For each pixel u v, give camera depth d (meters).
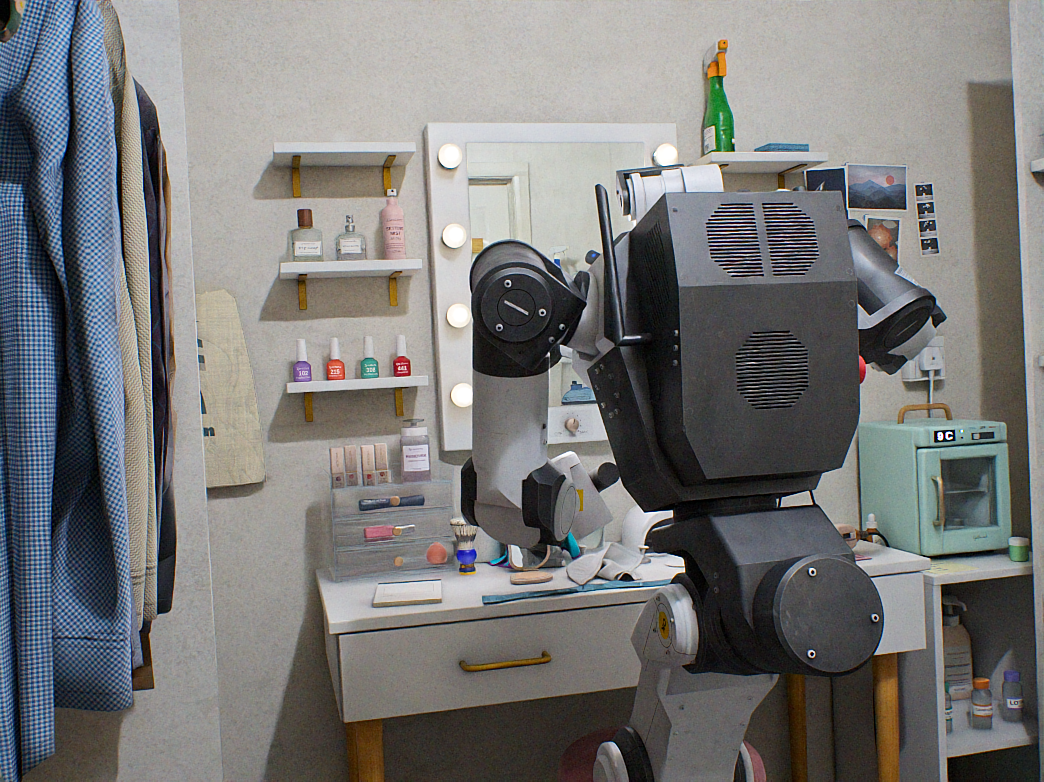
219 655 1.921
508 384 1.176
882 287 1.224
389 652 1.542
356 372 1.973
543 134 2.005
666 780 1.294
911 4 2.235
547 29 2.052
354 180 1.969
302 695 1.956
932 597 1.838
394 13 1.983
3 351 0.818
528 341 1.117
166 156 1.442
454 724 2.023
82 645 0.833
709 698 1.230
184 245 1.448
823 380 1.065
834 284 1.063
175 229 1.445
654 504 1.173
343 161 1.920
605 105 2.080
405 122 1.990
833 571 0.973
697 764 1.292
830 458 1.071
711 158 2.000
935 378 2.218
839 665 0.954
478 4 2.020
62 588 0.843
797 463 1.063
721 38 2.136
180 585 1.452
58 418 0.834
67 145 0.832
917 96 2.241
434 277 1.967
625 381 1.130
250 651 1.934
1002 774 2.090
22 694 0.814
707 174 1.253
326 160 1.903
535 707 2.060
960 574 1.843
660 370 1.085
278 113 1.936
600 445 2.085
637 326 1.131
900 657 1.944
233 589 1.926
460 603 1.594
